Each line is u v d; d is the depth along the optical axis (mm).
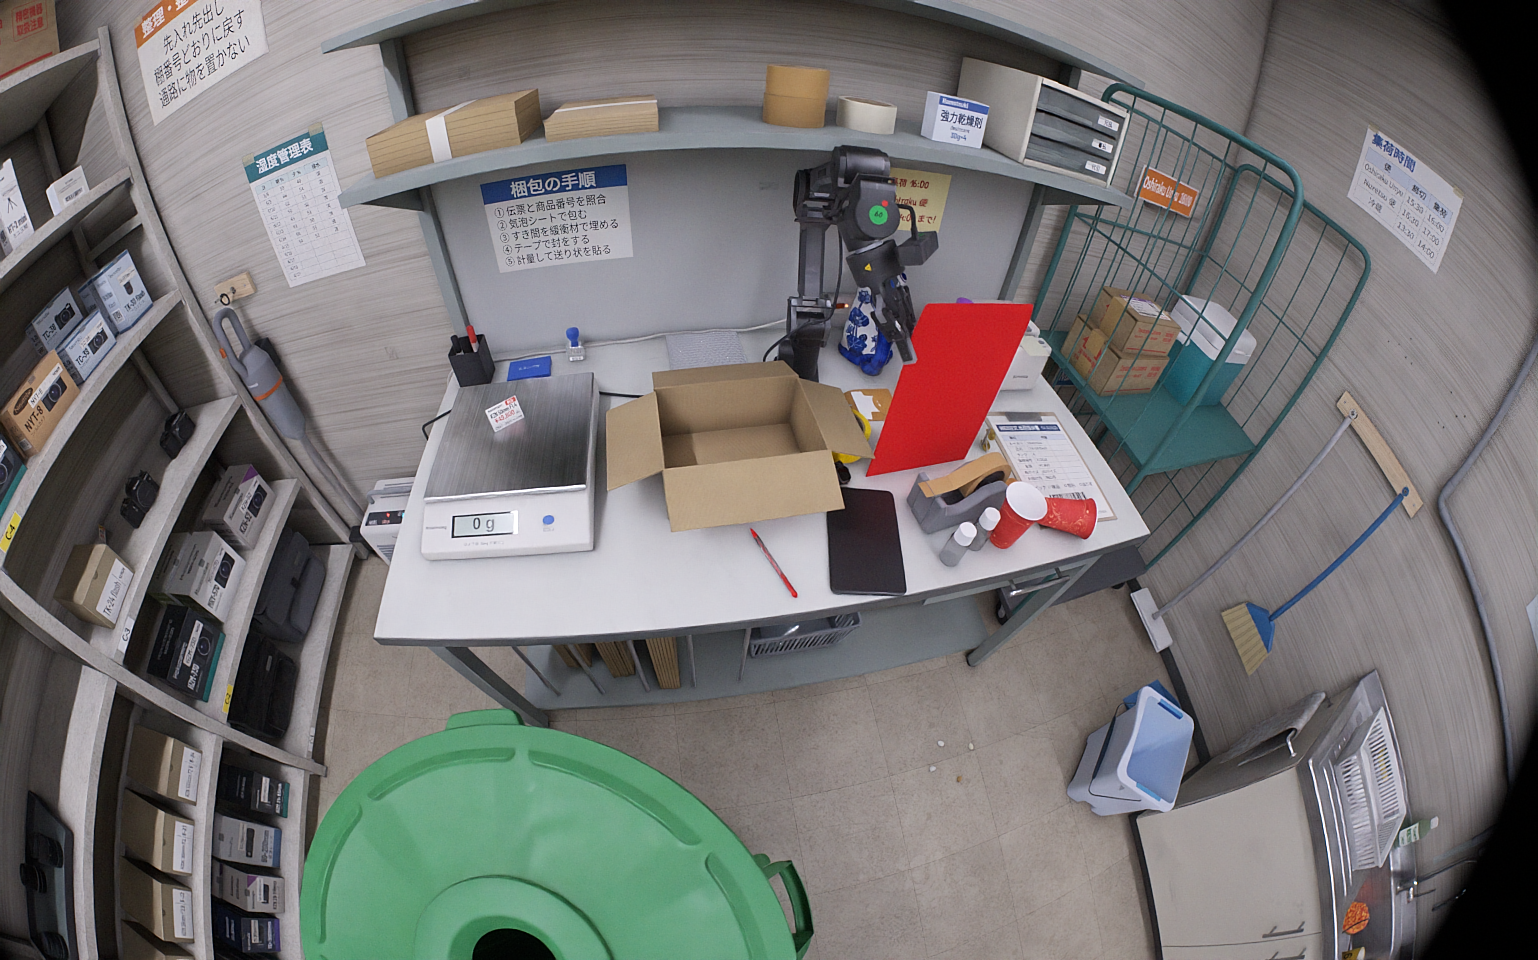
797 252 1042
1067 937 761
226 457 1217
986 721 1306
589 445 851
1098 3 550
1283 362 805
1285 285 737
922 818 1123
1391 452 412
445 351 1125
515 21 608
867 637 1405
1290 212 356
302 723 1105
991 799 1132
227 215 689
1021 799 1115
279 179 686
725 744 1307
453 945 353
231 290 805
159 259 638
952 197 952
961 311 630
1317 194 507
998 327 664
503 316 1062
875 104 680
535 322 1089
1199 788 781
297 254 828
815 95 604
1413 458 333
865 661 1354
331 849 405
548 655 1358
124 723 571
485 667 951
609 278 1036
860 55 727
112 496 711
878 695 1396
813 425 814
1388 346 390
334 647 1413
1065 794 1096
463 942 364
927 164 892
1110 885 840
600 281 1038
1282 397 827
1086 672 1371
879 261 596
